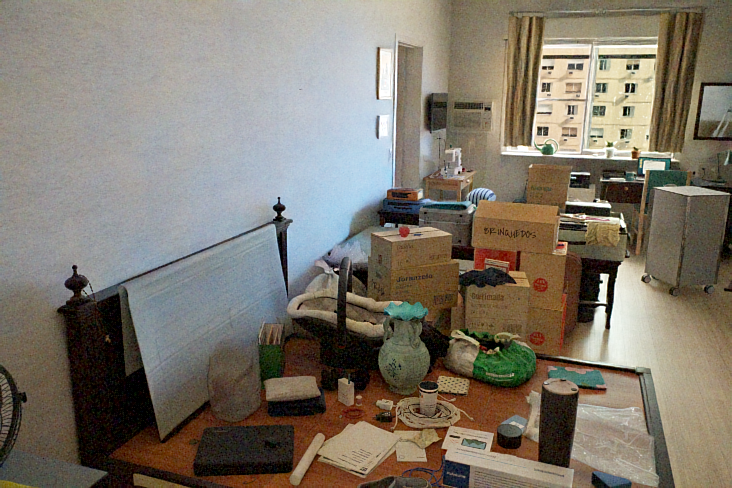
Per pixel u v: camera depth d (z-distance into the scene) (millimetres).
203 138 2960
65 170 2195
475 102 7651
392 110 5729
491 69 7600
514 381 2997
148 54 2545
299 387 2724
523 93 7400
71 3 2154
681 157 7134
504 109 7653
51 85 2106
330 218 4551
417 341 2896
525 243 3951
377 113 5335
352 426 2635
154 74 2590
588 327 4651
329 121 4369
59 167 2169
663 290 5543
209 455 2336
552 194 5502
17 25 1963
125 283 2369
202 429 2609
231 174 3223
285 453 2354
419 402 2824
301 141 3972
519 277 3811
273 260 3404
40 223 2114
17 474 1890
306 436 2575
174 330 2614
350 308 3430
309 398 2741
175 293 2621
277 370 2942
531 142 7387
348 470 2341
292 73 3768
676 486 2796
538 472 2165
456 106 7802
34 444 2178
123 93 2430
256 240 3248
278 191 3736
